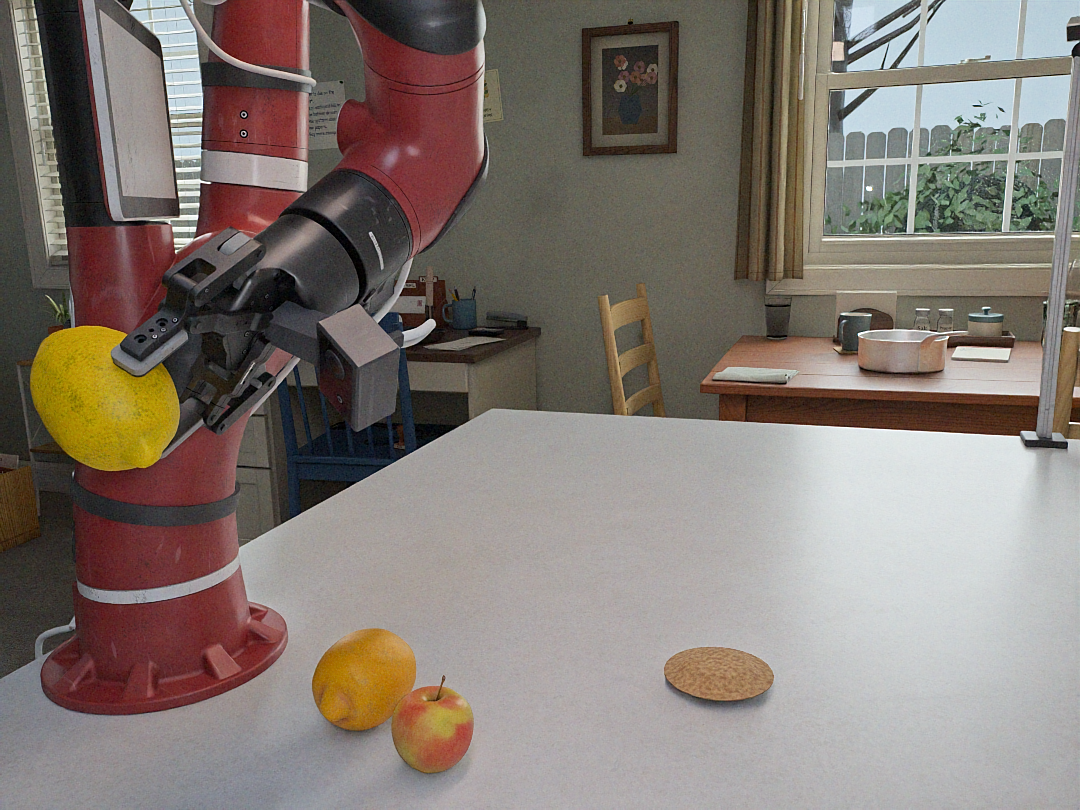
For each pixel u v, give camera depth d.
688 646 0.867
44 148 3.736
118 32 0.713
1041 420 1.519
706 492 1.319
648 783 0.666
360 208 0.638
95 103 0.658
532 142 3.058
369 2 0.610
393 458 2.680
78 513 0.797
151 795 0.668
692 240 2.962
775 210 2.704
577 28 2.937
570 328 3.151
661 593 0.984
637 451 1.542
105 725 0.761
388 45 0.621
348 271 0.629
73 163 0.746
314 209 0.627
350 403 0.593
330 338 0.572
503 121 3.074
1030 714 0.744
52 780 0.690
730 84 2.829
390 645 0.743
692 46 2.841
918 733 0.721
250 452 2.953
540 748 0.711
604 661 0.842
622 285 3.063
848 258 2.889
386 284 0.698
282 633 0.891
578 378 3.179
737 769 0.680
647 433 1.660
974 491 1.296
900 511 1.222
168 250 0.792
